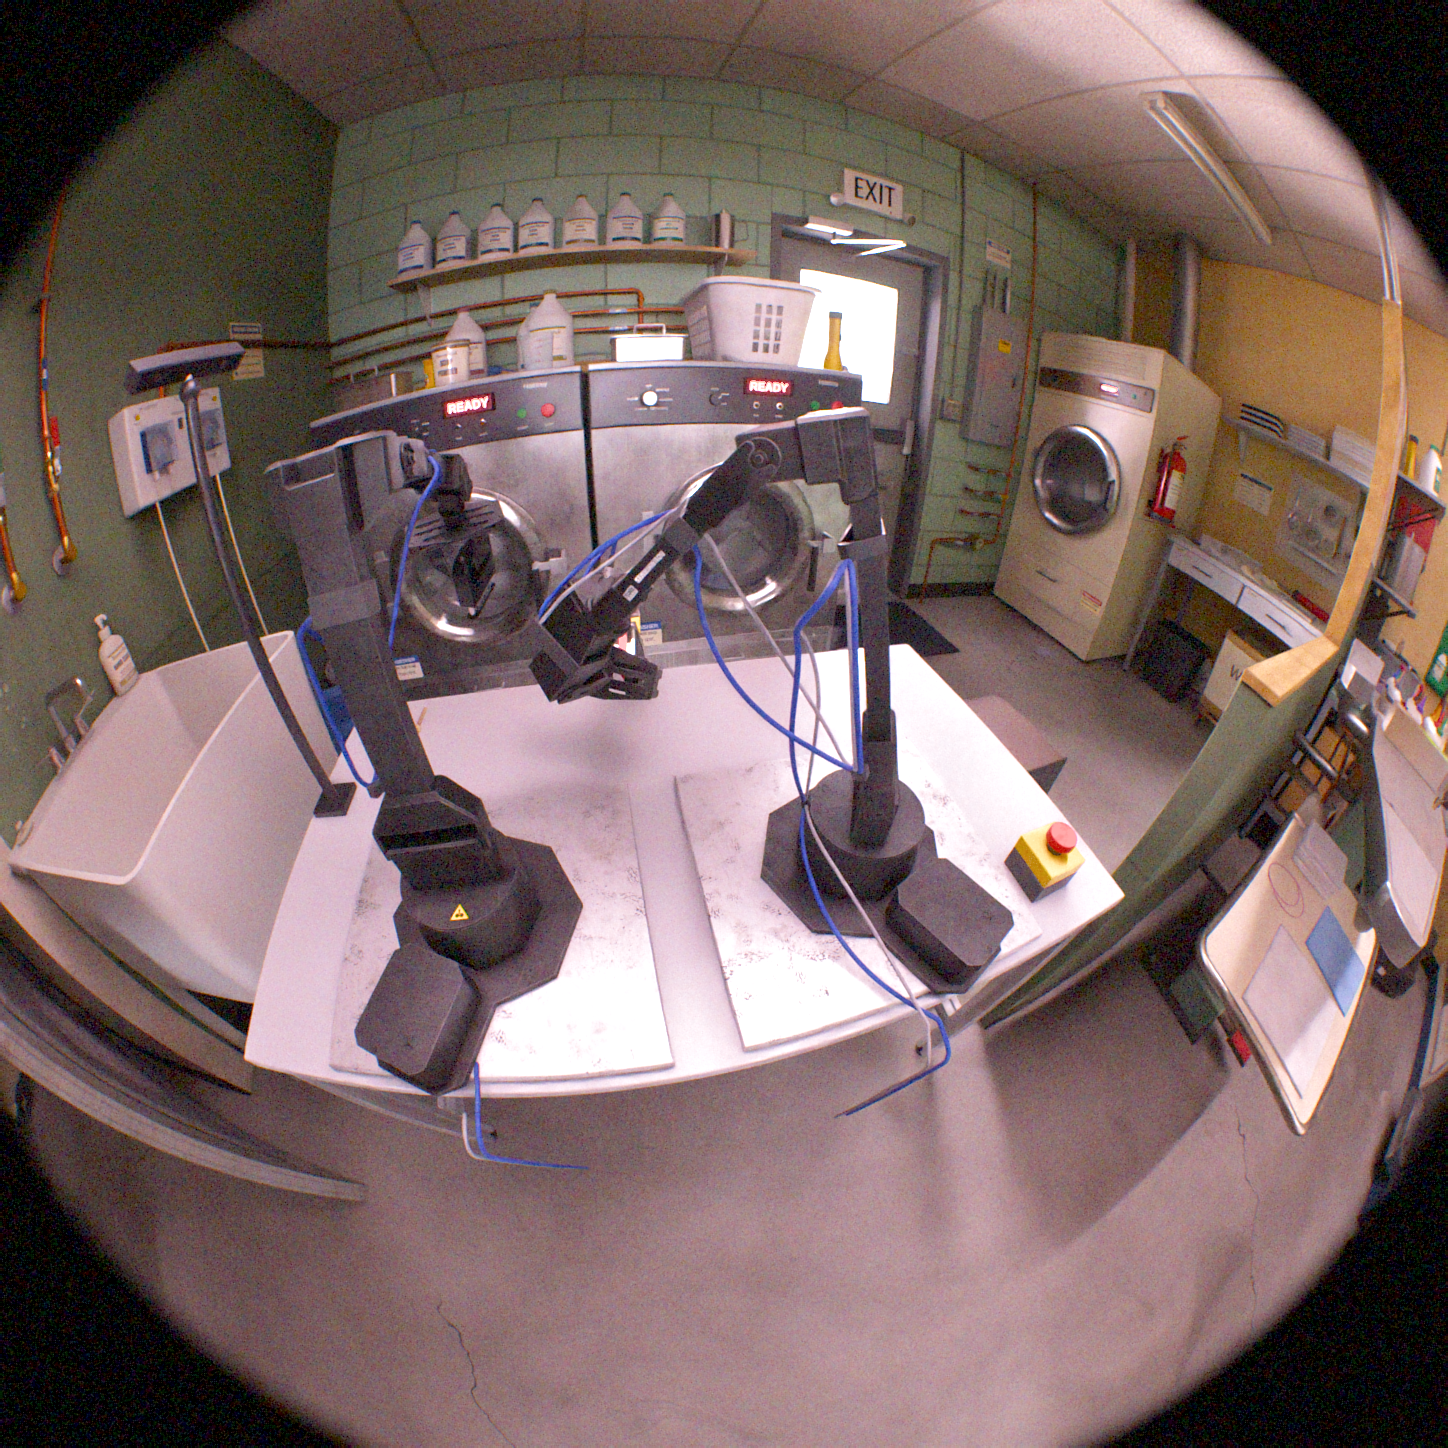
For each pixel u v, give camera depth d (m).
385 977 0.319
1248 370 1.200
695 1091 0.839
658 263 1.549
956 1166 0.640
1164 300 1.539
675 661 1.639
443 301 1.394
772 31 0.583
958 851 0.521
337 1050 0.285
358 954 0.375
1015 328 1.881
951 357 2.048
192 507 0.725
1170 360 1.299
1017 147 1.027
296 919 0.400
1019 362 2.011
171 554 0.620
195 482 0.669
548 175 1.162
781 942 0.437
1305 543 1.208
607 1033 0.356
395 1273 0.333
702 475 1.270
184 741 0.649
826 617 1.696
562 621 0.422
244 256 0.561
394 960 0.334
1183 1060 0.663
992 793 0.616
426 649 1.372
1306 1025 0.237
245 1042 0.547
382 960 0.376
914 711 0.769
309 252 0.898
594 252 1.324
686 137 1.165
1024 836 0.486
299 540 0.214
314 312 1.104
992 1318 0.286
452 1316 0.288
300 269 0.893
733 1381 0.251
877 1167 0.672
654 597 1.492
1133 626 2.310
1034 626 2.718
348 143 0.674
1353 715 0.470
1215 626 1.995
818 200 1.453
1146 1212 0.357
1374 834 0.208
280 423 1.096
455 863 0.364
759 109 1.097
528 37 0.483
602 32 0.546
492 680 1.496
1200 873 1.159
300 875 0.450
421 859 0.350
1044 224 1.534
